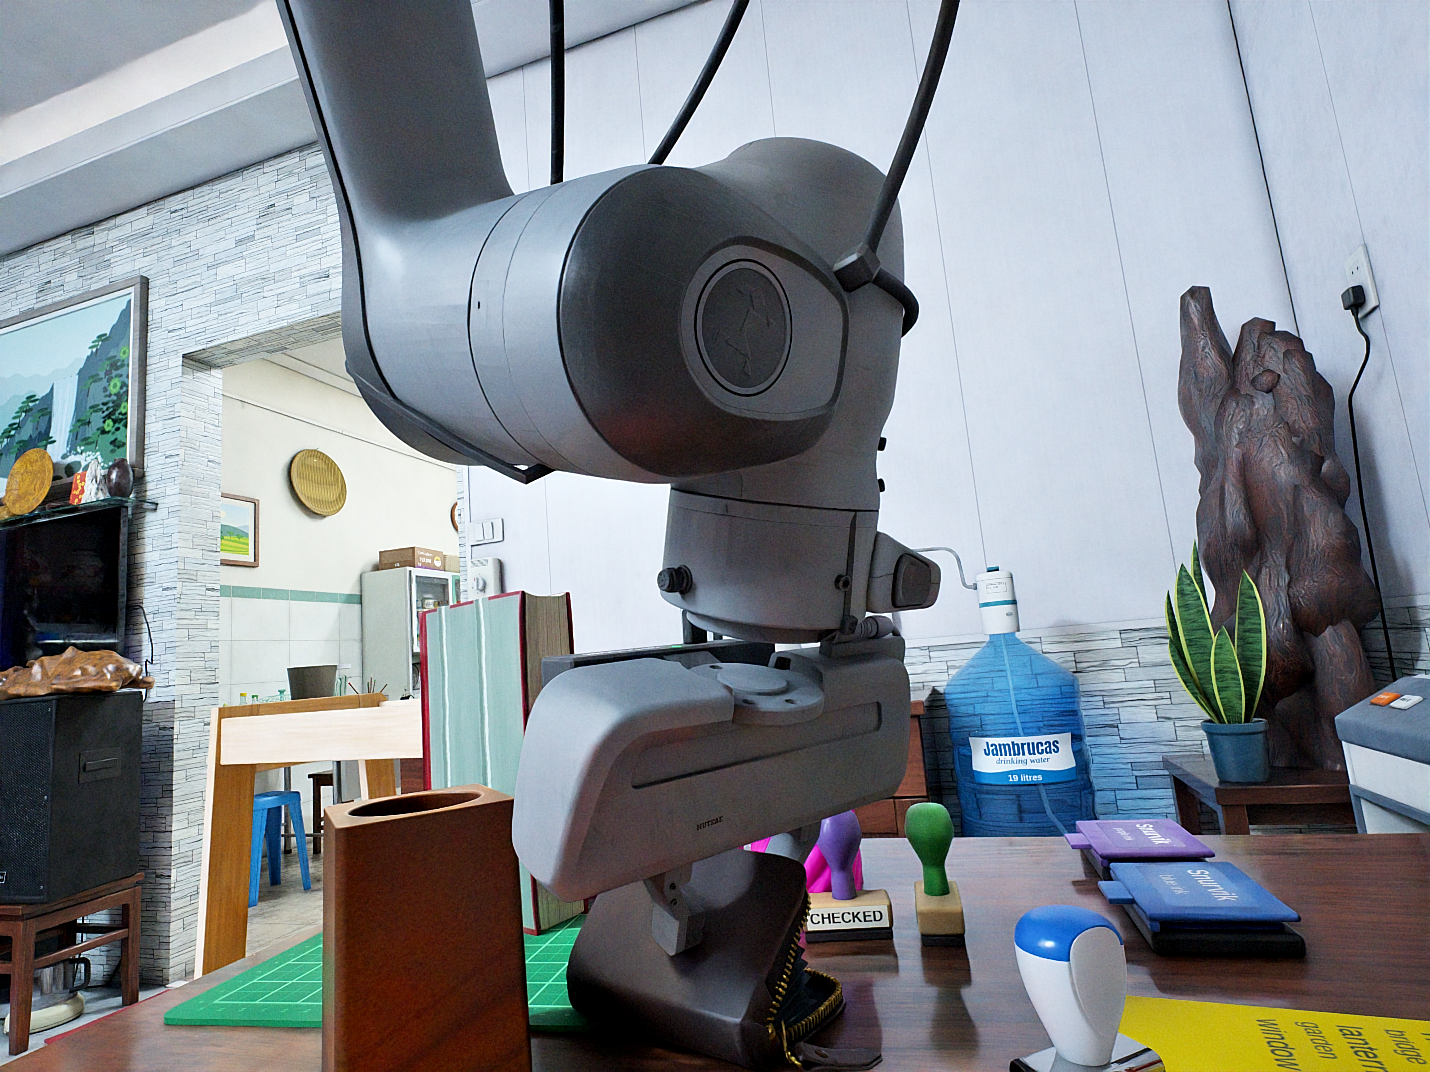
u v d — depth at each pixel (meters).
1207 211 1.783
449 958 0.281
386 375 0.274
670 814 0.288
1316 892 0.427
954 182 1.982
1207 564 1.562
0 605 2.863
